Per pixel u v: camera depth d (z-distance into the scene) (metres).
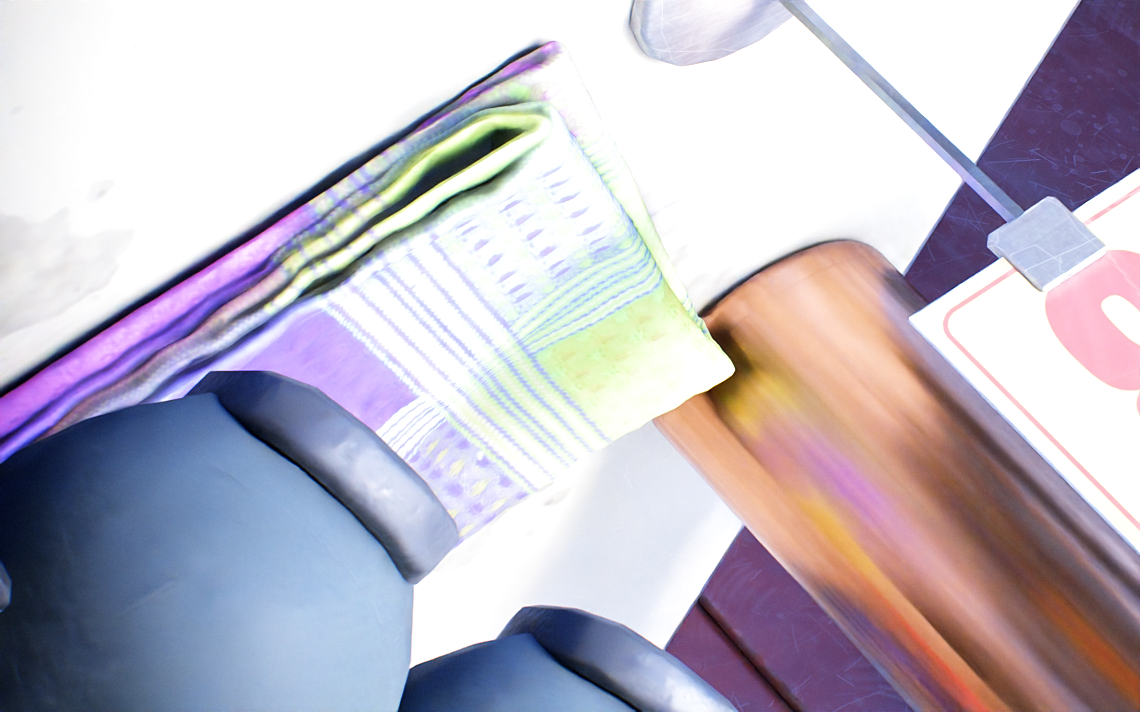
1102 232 0.455
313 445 0.079
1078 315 0.447
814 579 0.602
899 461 0.587
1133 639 0.564
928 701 0.585
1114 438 0.434
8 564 0.074
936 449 0.587
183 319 0.444
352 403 0.502
